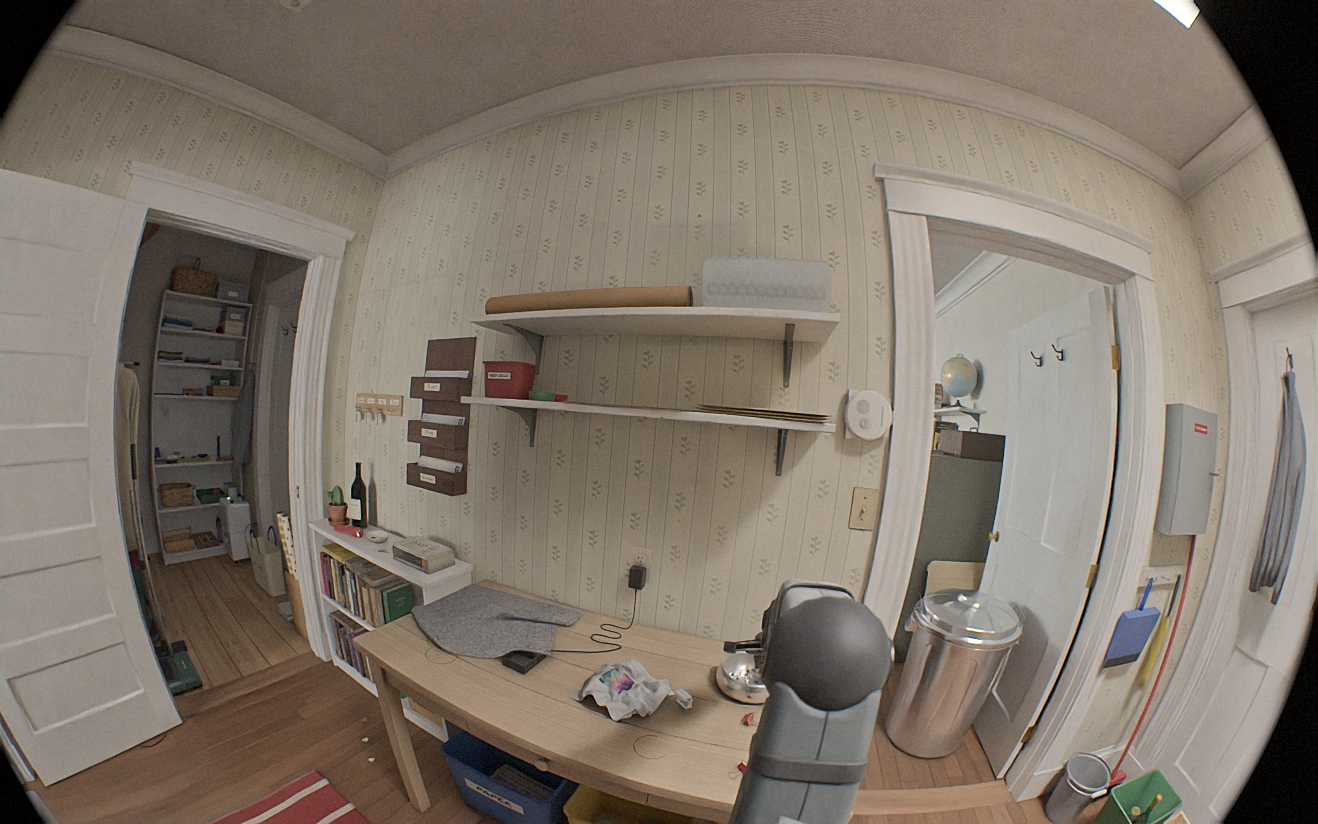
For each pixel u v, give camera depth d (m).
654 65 1.073
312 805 0.689
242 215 0.991
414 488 1.543
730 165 1.084
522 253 1.342
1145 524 0.571
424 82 1.086
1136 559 0.581
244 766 0.676
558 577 1.308
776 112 1.020
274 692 1.147
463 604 1.154
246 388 2.182
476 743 1.119
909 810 0.855
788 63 0.949
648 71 1.105
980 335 2.194
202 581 1.693
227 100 0.685
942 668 1.143
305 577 1.514
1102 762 0.428
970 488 1.838
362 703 1.334
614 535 1.235
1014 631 1.036
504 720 0.679
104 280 0.457
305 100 0.968
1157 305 0.527
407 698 1.393
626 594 1.225
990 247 0.872
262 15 0.427
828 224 0.995
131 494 0.877
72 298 0.334
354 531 1.427
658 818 0.987
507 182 1.372
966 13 0.450
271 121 0.943
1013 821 0.557
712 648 1.049
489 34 0.890
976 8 0.410
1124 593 0.592
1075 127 0.564
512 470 1.361
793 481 1.054
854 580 0.991
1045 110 0.606
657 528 1.188
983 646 1.022
